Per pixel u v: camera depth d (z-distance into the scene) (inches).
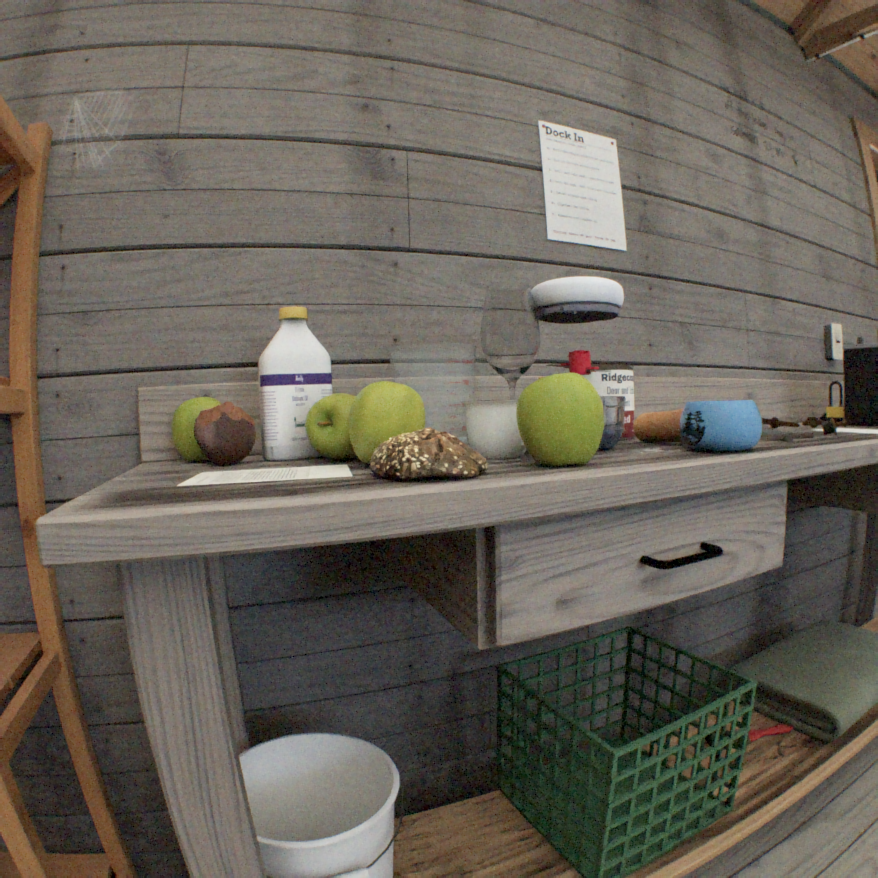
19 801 18.65
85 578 32.25
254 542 15.72
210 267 34.17
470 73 40.18
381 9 36.75
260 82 34.09
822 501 42.07
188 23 31.56
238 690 31.22
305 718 38.32
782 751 37.54
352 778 31.02
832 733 36.31
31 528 29.21
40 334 30.29
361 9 36.17
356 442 24.19
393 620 40.40
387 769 28.61
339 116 36.43
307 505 16.24
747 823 30.26
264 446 29.56
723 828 30.36
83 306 31.25
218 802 17.23
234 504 15.59
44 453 30.91
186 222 33.31
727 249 51.26
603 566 21.59
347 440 26.77
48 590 29.73
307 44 35.00
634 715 50.29
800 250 56.40
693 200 49.22
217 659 17.67
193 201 33.34
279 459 29.54
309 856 21.96
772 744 38.83
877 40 56.36
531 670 45.22
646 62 46.62
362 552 39.24
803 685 41.54
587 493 19.86
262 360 29.18
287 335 29.71
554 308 28.02
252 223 34.94
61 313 30.72
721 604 53.77
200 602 16.84
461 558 21.83
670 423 30.52
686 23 48.80
